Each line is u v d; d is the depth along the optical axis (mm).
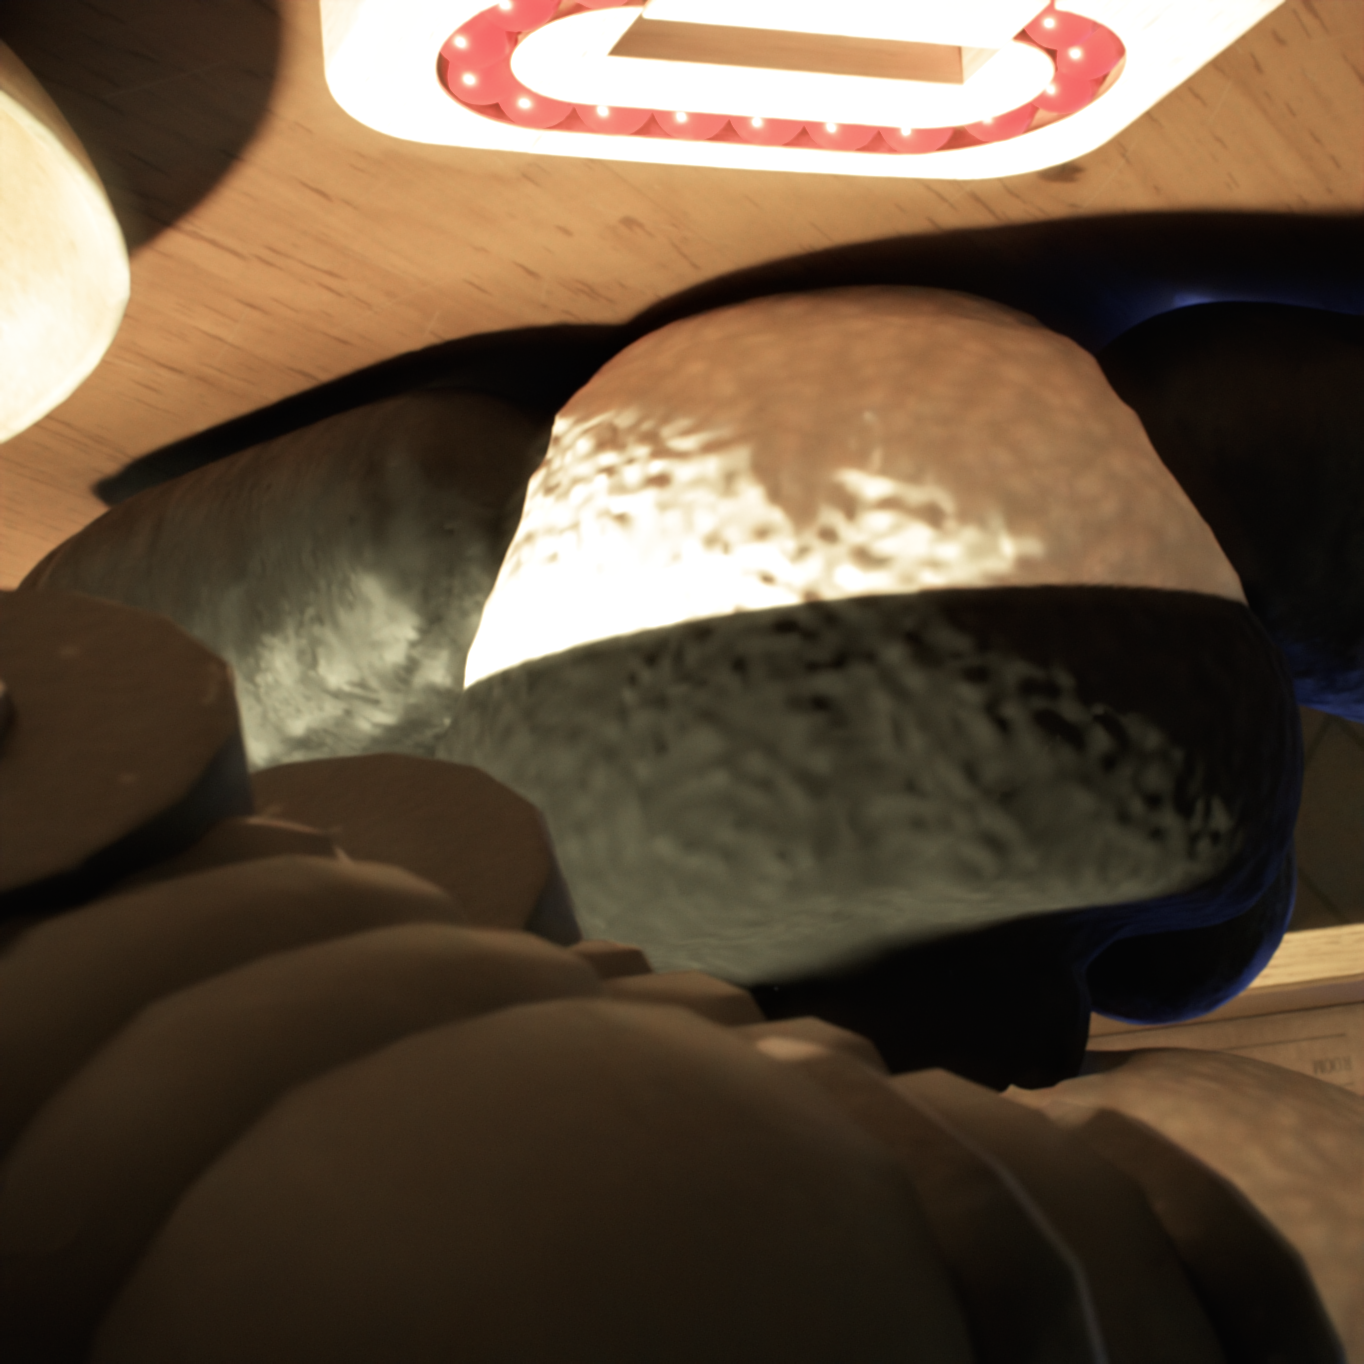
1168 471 443
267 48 363
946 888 416
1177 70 342
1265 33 387
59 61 361
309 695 468
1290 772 447
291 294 447
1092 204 442
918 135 353
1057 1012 449
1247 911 494
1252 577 454
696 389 439
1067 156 365
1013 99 346
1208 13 327
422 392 475
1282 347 456
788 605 418
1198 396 452
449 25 312
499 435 463
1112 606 423
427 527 454
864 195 429
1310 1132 432
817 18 319
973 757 412
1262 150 427
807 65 333
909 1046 440
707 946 438
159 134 385
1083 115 352
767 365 439
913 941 440
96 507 545
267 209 413
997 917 435
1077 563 423
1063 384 440
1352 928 1727
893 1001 440
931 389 432
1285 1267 50
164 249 424
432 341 474
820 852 414
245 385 486
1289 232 462
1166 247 463
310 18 356
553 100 334
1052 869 419
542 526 441
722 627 419
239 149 392
